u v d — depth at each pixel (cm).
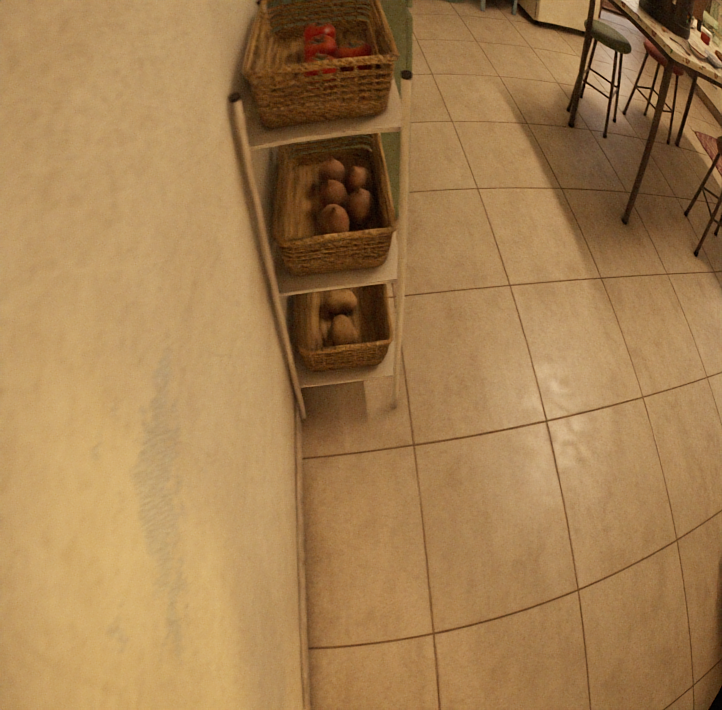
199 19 44.9
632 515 99.7
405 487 112.7
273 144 66.9
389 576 101.7
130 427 27.7
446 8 272.5
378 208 99.7
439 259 149.6
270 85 61.6
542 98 204.6
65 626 16.1
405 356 132.0
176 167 39.3
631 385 119.6
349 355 111.6
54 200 19.1
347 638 94.9
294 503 101.8
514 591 96.0
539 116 194.9
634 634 82.8
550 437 115.2
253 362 70.8
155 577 28.1
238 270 64.4
